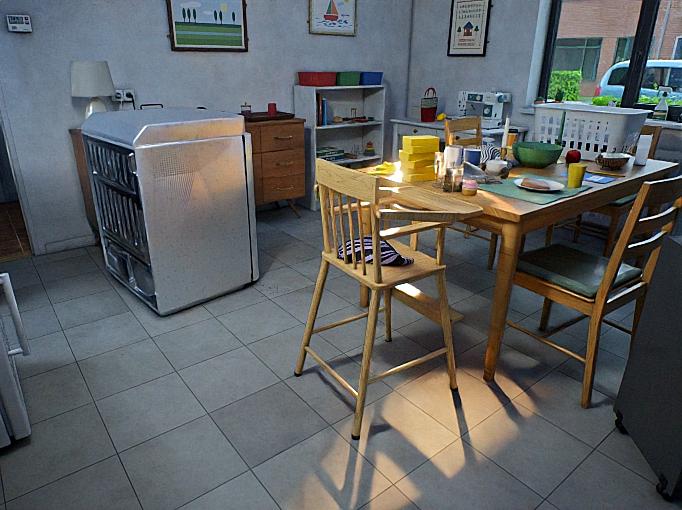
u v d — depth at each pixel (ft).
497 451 5.273
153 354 6.954
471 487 4.817
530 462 5.125
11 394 4.956
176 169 7.303
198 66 11.341
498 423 5.689
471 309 8.336
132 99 10.523
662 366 4.739
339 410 5.884
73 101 9.937
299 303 8.481
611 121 7.966
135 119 7.440
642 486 4.820
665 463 4.607
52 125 9.831
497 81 13.162
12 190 14.301
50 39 9.350
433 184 6.574
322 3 12.843
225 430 5.538
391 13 14.446
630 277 6.025
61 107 9.834
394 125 14.312
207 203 7.855
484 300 8.657
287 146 11.942
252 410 5.865
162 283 7.680
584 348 7.211
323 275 5.960
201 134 7.483
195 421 5.669
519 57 12.494
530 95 12.697
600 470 5.019
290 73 12.936
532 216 5.548
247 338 7.392
